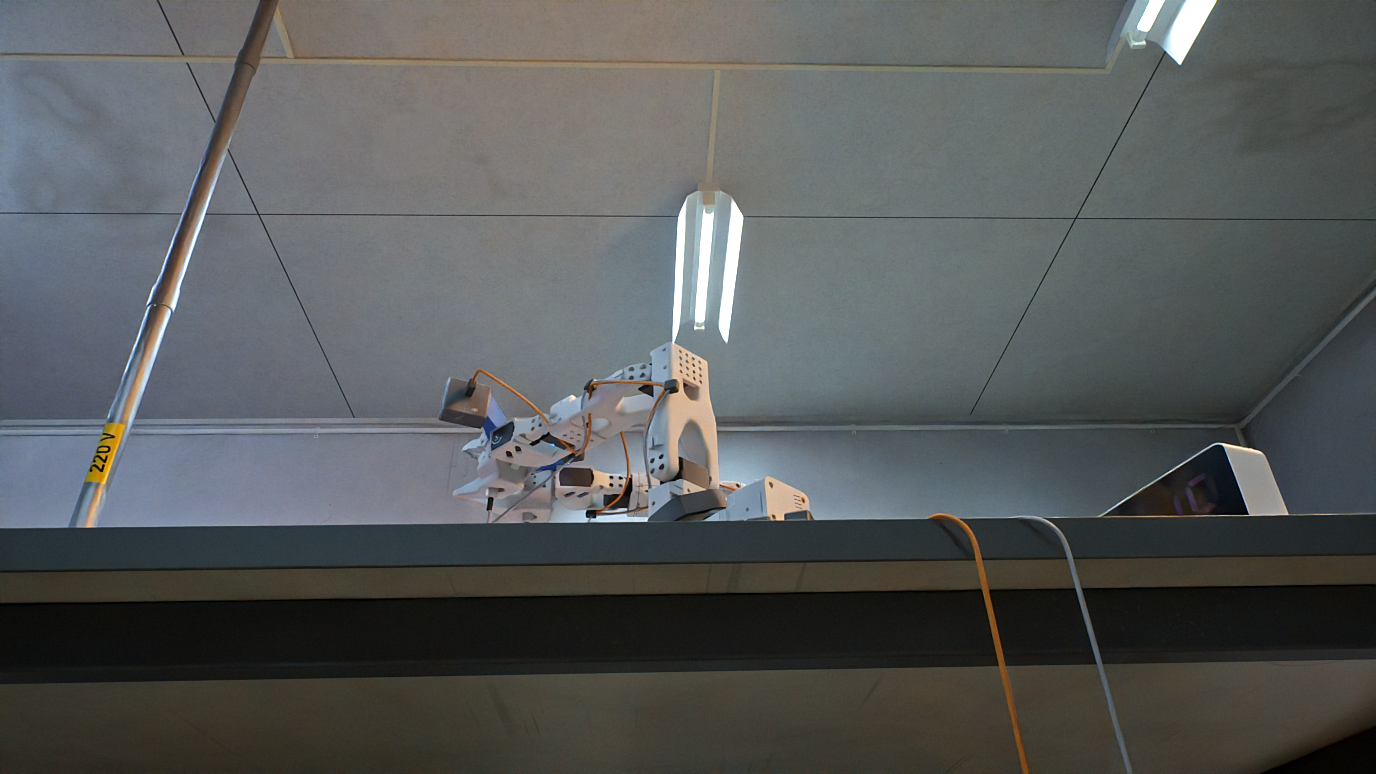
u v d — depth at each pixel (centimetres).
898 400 399.9
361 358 363.7
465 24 244.6
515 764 89.5
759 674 68.6
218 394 381.1
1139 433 411.3
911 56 256.8
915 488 391.9
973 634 54.4
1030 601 55.7
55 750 80.3
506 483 99.8
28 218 297.1
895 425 406.7
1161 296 346.8
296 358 362.5
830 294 340.1
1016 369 383.3
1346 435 354.5
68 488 377.4
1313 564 54.5
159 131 270.3
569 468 106.7
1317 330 366.6
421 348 359.6
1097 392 399.4
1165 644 54.5
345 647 52.6
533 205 299.0
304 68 254.2
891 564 52.7
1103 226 314.8
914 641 54.0
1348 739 90.2
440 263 320.2
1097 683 73.1
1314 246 326.3
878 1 242.6
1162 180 298.1
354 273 323.1
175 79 255.9
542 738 81.8
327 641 52.8
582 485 105.7
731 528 52.6
